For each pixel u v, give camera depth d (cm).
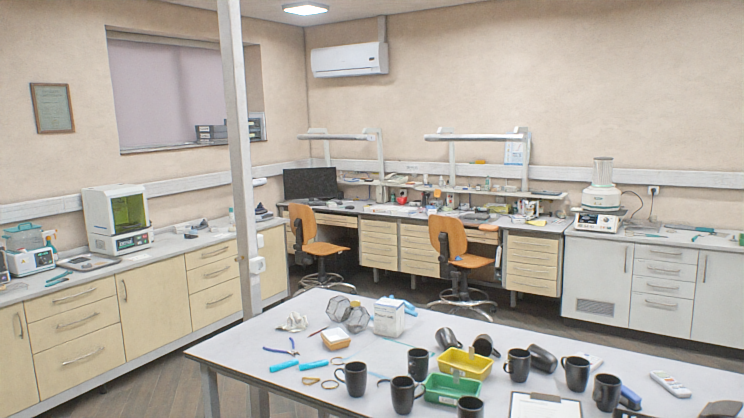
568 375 177.1
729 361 353.9
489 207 469.0
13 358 286.2
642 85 400.0
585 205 402.7
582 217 396.0
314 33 557.9
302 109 573.0
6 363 283.4
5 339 282.0
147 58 434.4
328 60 529.9
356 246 559.9
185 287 380.9
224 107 508.8
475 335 224.3
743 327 346.8
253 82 525.2
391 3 451.9
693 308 362.1
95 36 372.9
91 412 315.8
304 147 581.3
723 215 387.0
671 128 394.8
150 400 327.1
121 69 415.9
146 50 433.0
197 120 482.8
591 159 429.8
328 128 571.0
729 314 349.8
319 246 499.8
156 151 421.3
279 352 213.9
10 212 330.4
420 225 483.7
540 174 448.9
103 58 379.1
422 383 168.9
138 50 426.9
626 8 396.4
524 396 175.5
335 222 511.0
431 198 517.6
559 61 429.3
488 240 426.7
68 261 347.5
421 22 489.0
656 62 392.2
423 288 514.8
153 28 411.3
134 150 422.3
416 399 176.4
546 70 436.2
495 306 448.1
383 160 540.0
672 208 404.3
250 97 531.3
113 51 409.0
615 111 413.5
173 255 367.1
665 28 385.2
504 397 176.0
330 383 188.4
